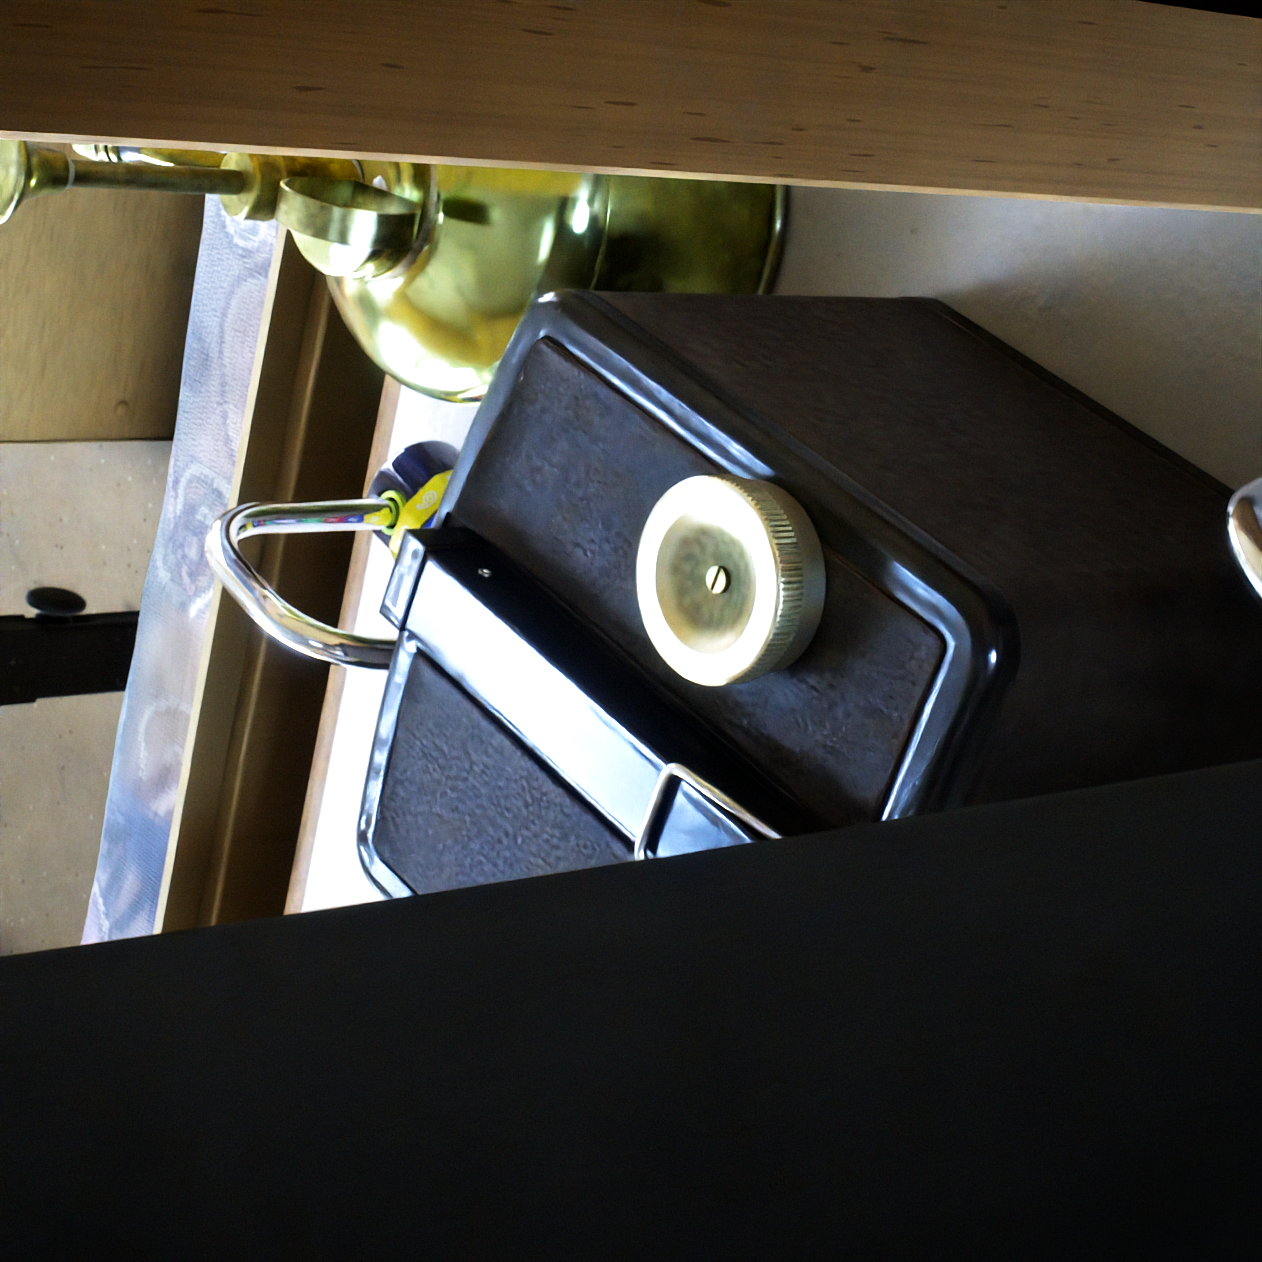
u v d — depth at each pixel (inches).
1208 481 18.20
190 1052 2.47
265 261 28.01
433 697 18.56
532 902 2.57
